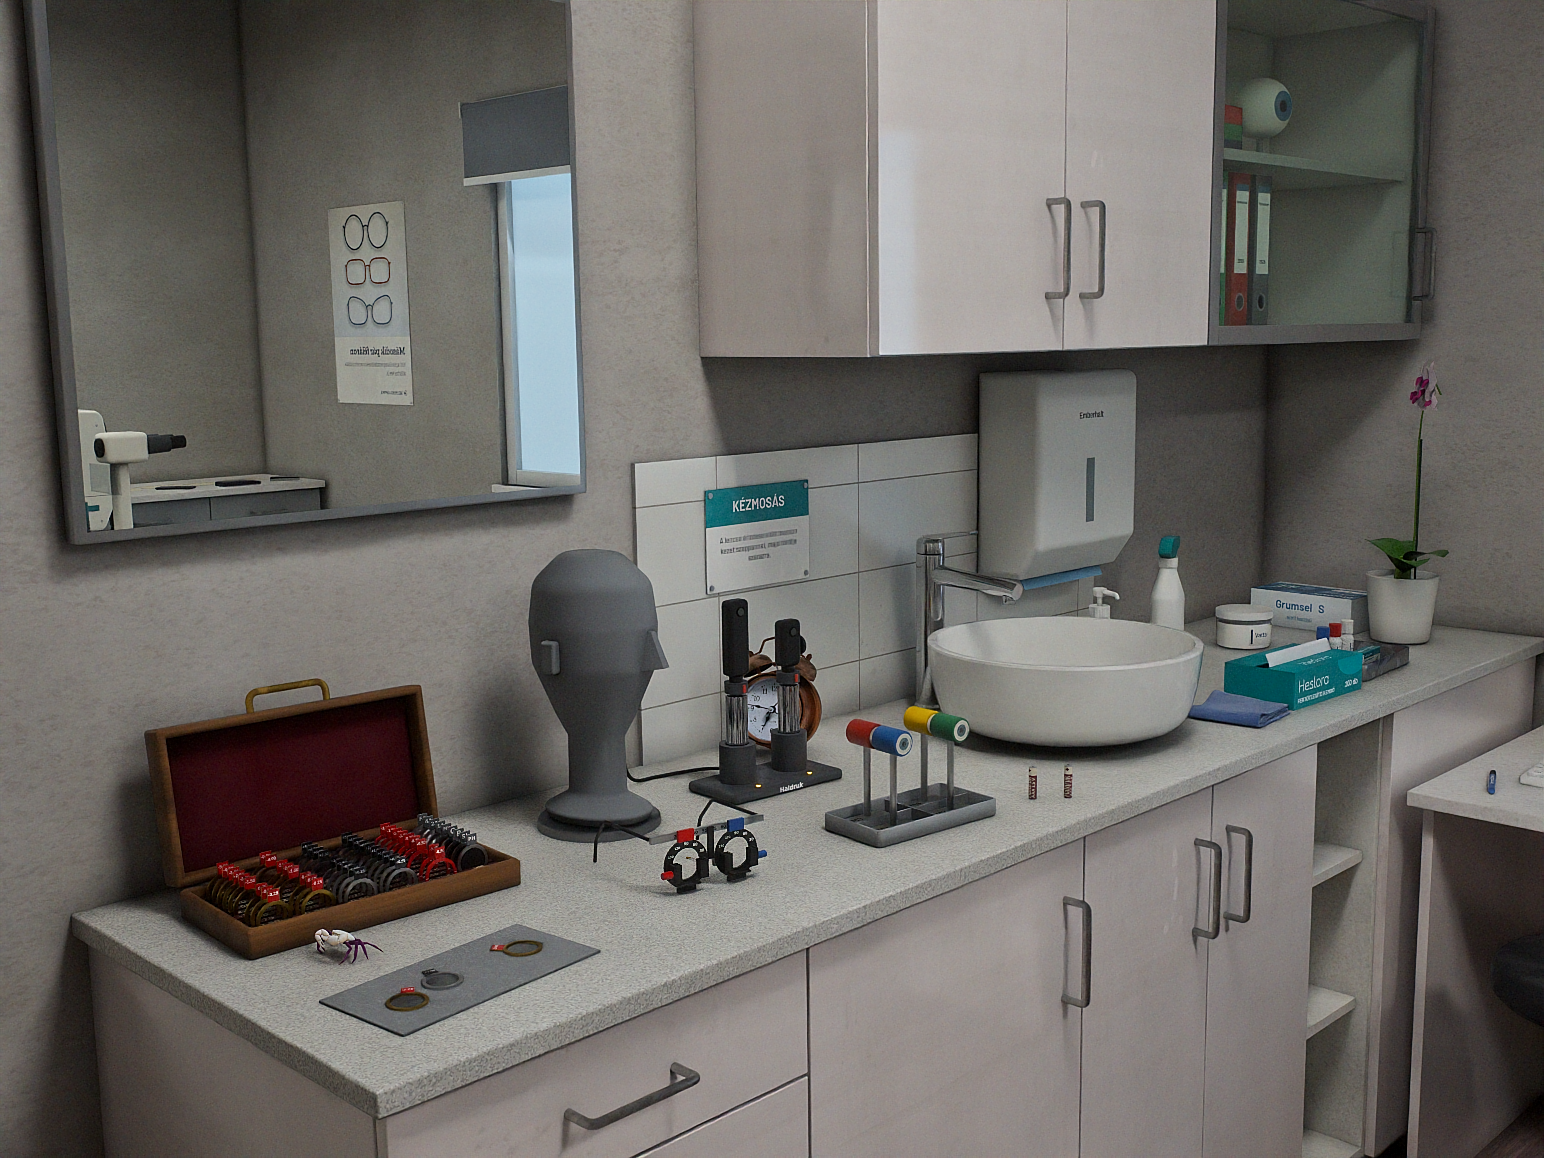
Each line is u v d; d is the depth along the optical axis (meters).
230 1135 1.531
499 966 1.542
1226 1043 2.343
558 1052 1.447
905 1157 1.825
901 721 2.491
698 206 2.232
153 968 1.573
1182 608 2.873
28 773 1.664
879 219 2.013
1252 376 3.368
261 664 1.837
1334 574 3.364
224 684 1.808
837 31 2.021
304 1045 1.383
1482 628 3.163
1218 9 2.522
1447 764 2.822
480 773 2.068
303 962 1.567
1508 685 2.989
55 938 1.700
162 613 1.749
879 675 2.597
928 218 2.079
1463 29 3.055
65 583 1.672
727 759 2.103
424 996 1.469
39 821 1.677
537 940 1.607
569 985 1.503
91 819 1.715
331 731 1.840
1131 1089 2.164
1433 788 2.658
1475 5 3.035
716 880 1.784
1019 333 2.240
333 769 1.839
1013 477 2.670
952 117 2.093
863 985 1.742
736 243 2.189
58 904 1.699
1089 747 2.323
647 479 2.209
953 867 1.816
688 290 2.239
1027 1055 1.980
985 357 2.725
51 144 1.591
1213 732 2.398
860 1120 1.761
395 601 1.954
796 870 1.813
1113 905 2.087
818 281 2.093
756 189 2.151
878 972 1.758
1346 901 2.729
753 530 2.358
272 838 1.786
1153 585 3.173
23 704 1.654
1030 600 2.871
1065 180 2.284
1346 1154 2.742
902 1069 1.805
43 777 1.675
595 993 1.484
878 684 2.598
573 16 2.056
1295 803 2.424
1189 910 2.228
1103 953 2.081
